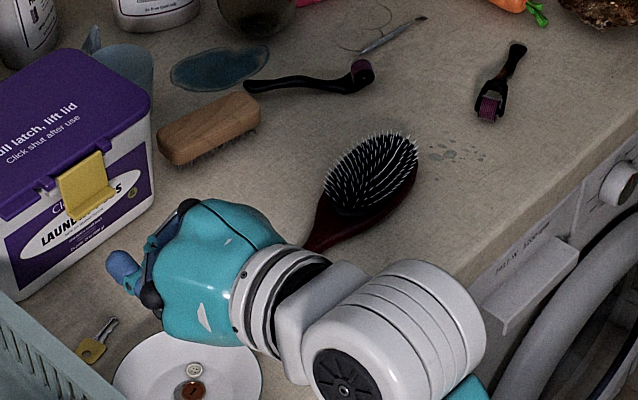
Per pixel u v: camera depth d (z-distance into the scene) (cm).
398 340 47.5
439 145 103.5
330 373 49.3
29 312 89.7
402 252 93.9
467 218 96.7
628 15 111.8
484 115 104.6
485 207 97.6
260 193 99.2
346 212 95.0
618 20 112.1
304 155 102.8
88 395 72.3
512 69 109.4
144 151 92.0
